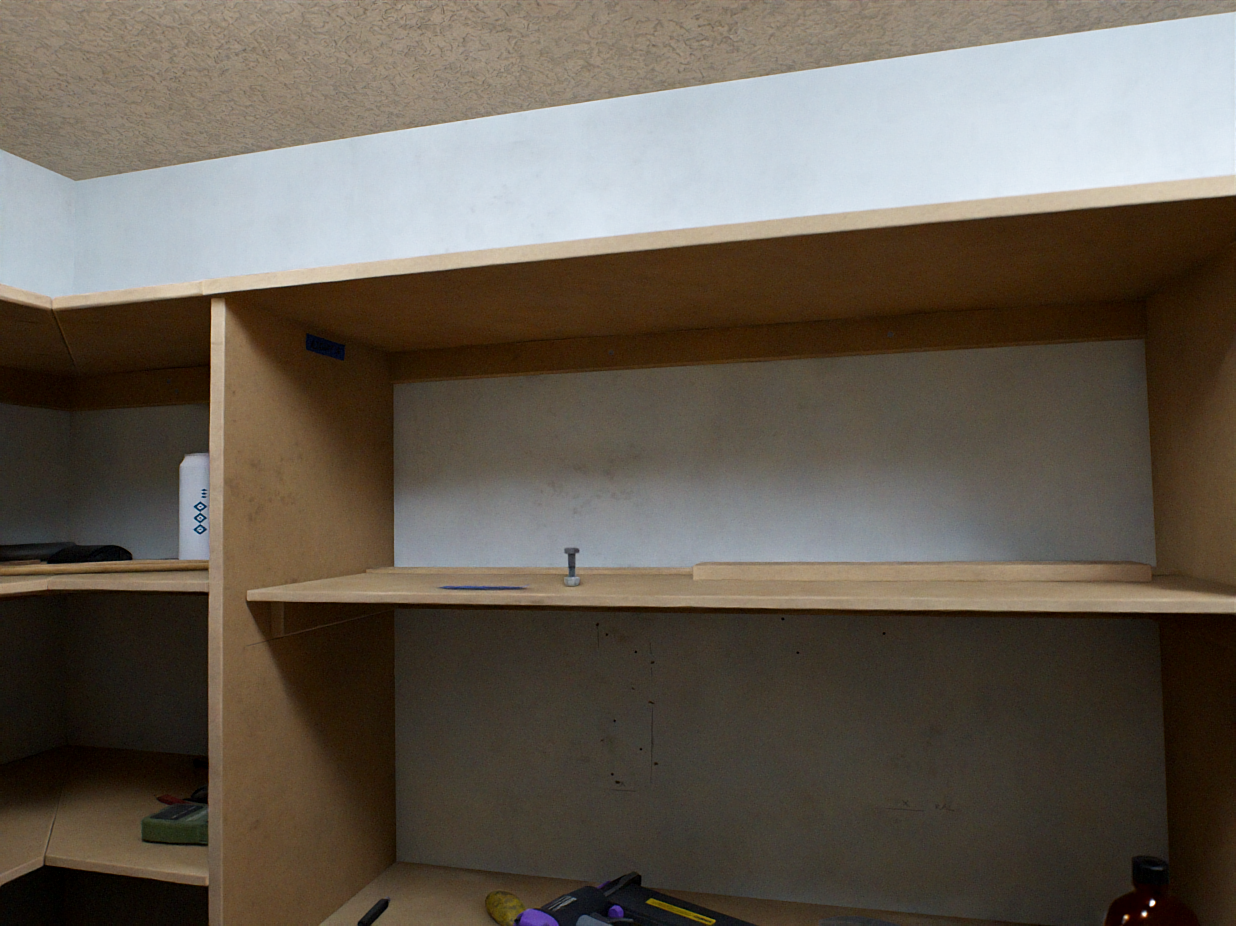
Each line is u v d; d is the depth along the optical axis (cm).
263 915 101.8
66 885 150.1
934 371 115.9
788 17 109.0
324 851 114.5
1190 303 94.6
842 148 120.6
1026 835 110.0
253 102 128.9
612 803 124.7
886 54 118.4
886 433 117.1
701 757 121.6
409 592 95.5
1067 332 109.9
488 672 130.8
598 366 126.5
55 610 150.6
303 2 103.6
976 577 96.1
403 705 134.3
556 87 126.4
